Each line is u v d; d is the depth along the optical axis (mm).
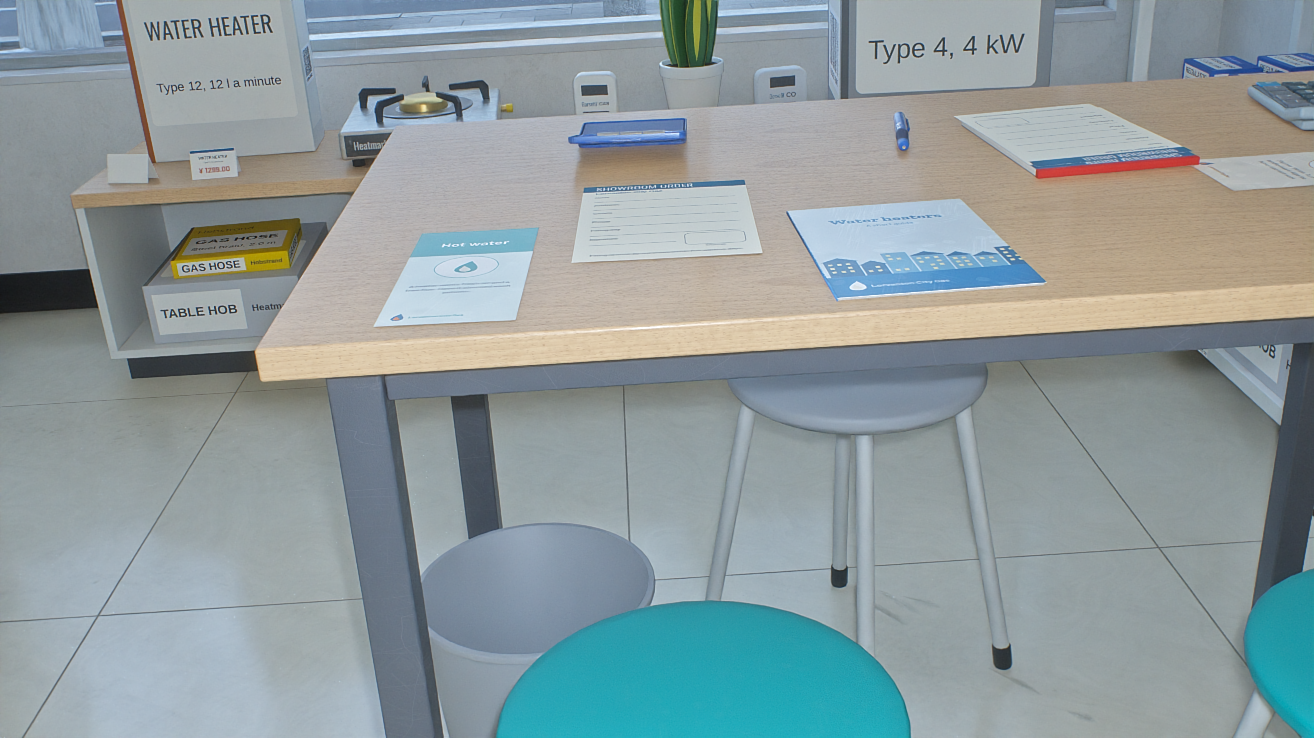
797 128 1364
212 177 2613
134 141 3034
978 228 1020
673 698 983
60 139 3026
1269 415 2134
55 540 2149
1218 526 2001
